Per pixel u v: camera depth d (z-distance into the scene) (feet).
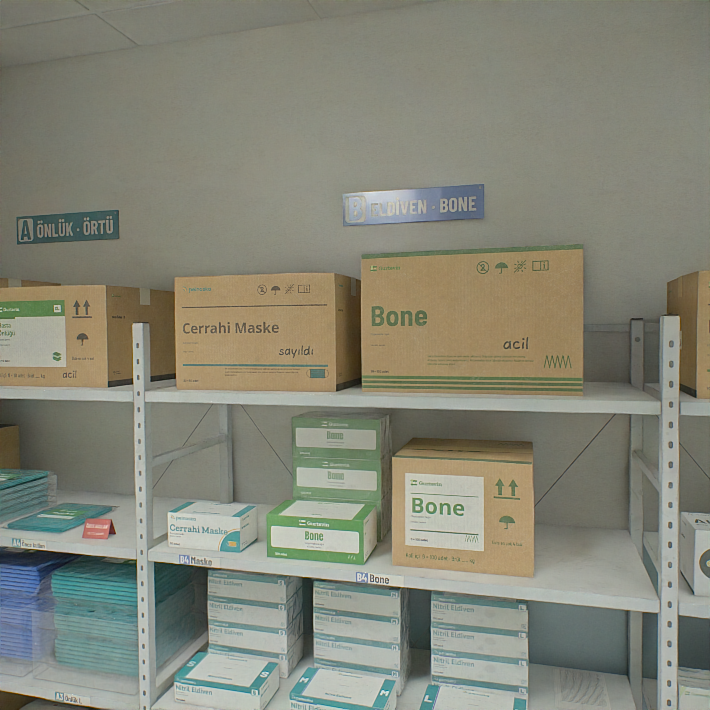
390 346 4.656
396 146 5.904
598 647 5.558
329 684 4.952
